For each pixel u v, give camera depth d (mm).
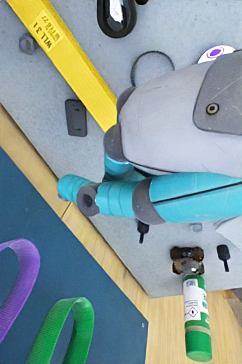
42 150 550
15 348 357
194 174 64
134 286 768
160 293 779
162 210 75
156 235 630
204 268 665
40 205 507
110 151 82
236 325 2183
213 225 571
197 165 62
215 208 64
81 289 529
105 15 335
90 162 541
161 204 74
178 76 69
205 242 608
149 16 363
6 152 491
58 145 533
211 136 57
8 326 285
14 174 473
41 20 368
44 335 353
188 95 62
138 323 687
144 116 70
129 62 407
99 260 649
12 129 528
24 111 502
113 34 353
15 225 435
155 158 69
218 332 1515
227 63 60
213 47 369
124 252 697
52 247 496
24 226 452
